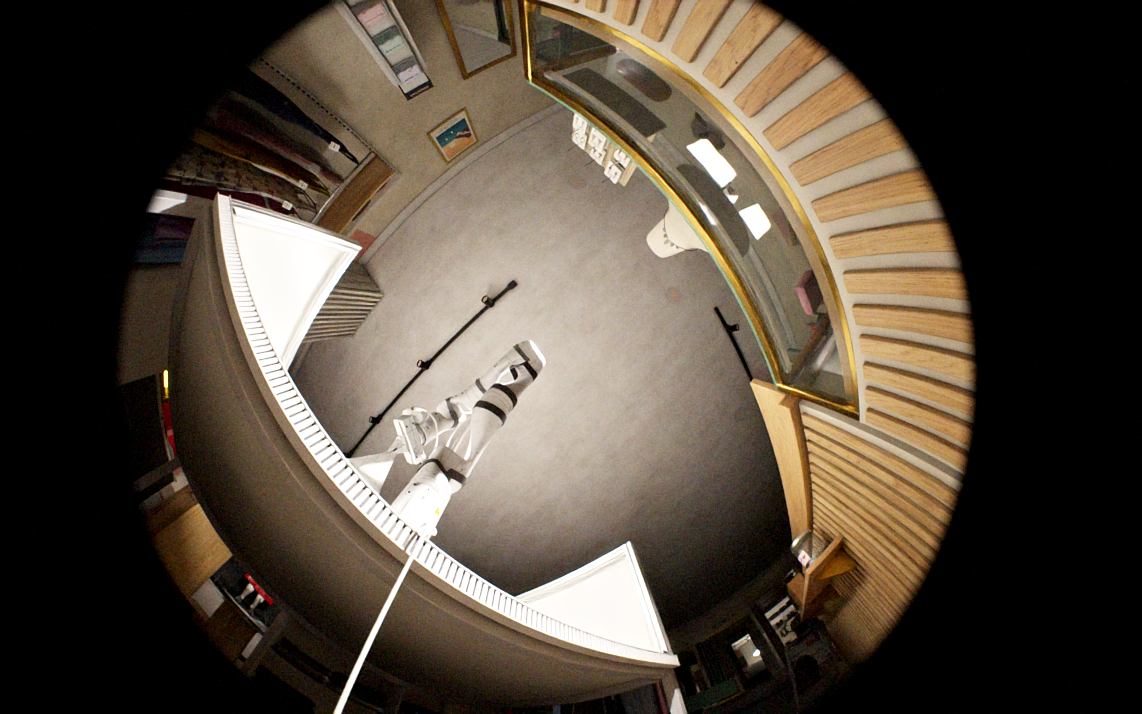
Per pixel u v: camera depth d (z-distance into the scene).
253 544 0.329
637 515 2.833
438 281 2.312
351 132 0.857
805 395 0.358
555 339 2.426
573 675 0.387
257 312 0.228
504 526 2.854
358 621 0.352
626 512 2.819
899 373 0.106
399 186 1.736
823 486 0.371
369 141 1.052
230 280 0.179
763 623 2.300
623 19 0.085
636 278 2.310
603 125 0.332
